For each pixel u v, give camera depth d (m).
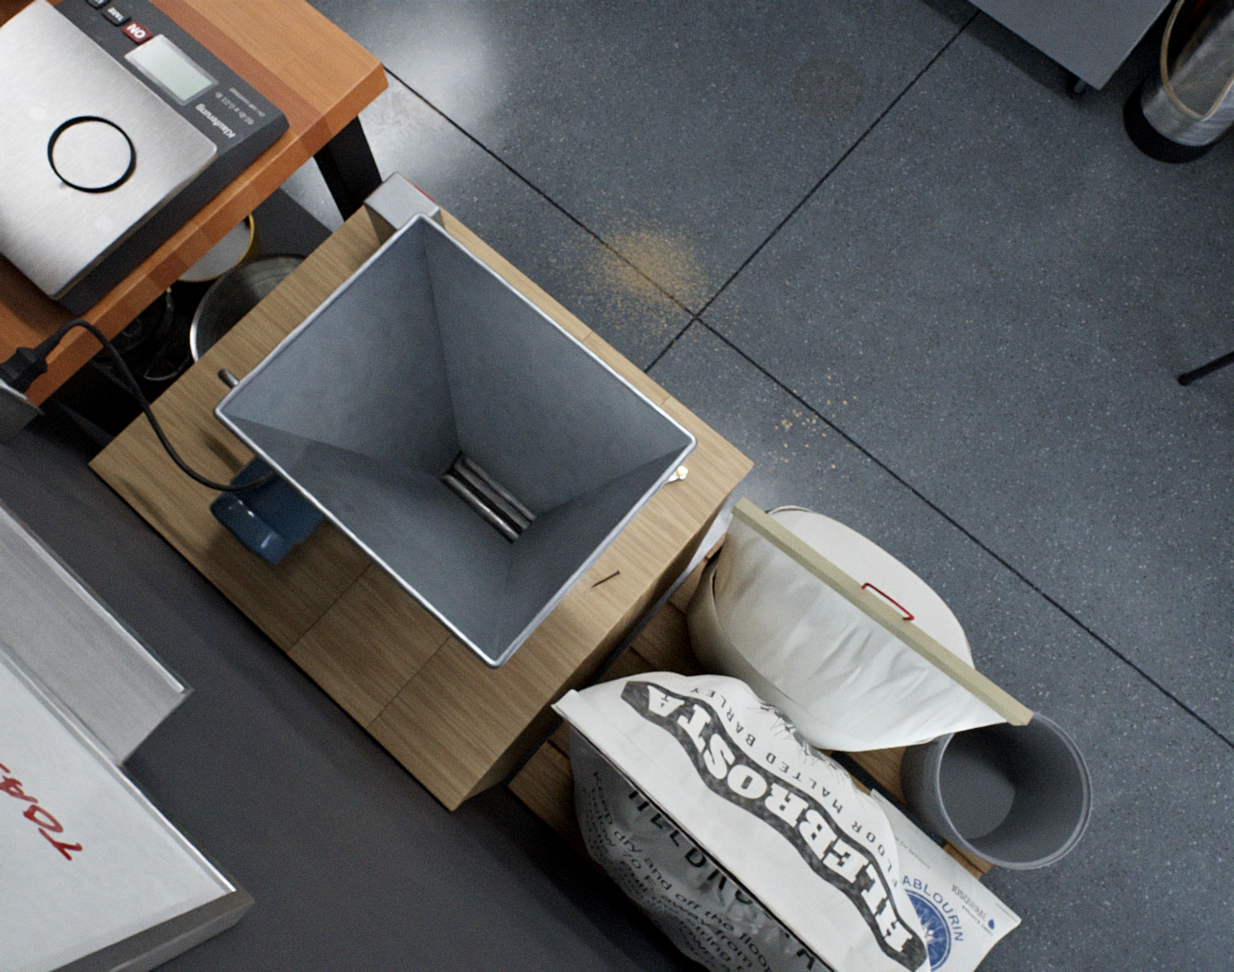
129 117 1.036
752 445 1.963
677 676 1.194
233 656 0.924
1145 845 1.774
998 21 2.237
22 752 0.396
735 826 1.051
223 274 1.771
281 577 1.157
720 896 1.038
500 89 2.172
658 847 1.055
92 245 0.996
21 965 0.283
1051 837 1.493
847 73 2.195
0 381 0.895
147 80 1.068
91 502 1.028
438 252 0.923
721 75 2.190
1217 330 2.043
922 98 2.181
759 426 1.974
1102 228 2.102
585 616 1.150
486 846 1.103
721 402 1.986
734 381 1.999
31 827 0.352
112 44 1.080
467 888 0.857
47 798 0.379
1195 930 1.738
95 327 0.955
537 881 1.167
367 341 0.938
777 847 1.048
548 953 0.885
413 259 0.928
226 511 1.063
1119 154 2.150
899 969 1.019
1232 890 1.756
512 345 0.937
